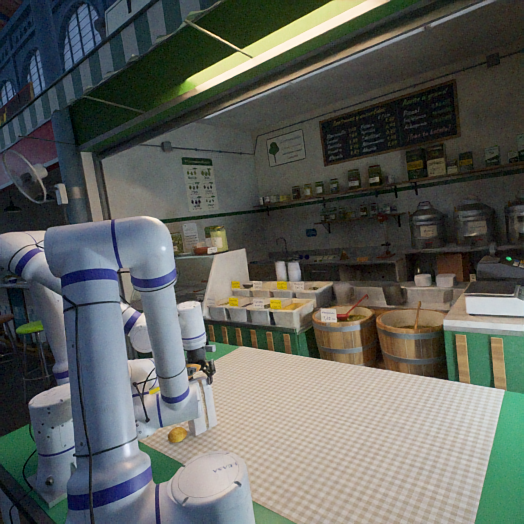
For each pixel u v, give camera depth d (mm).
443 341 1929
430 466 1078
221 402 1635
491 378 1671
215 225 4604
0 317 4265
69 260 779
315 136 4649
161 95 2481
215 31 2106
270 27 1878
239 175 5022
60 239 781
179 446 1347
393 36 1646
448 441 1175
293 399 1574
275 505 1011
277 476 1123
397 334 1969
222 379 1874
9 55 10115
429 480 1025
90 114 3075
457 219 3473
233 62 2060
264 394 1654
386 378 1647
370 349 2252
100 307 765
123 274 3578
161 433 1451
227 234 4767
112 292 799
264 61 1921
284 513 980
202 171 4474
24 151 4034
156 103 2526
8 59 10242
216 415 1530
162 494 708
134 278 875
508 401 1349
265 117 4636
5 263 1204
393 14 1638
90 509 607
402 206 4113
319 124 4563
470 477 1016
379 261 3728
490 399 1375
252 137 5271
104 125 2969
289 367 1908
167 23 1446
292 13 1790
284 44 1830
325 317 2253
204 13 2121
